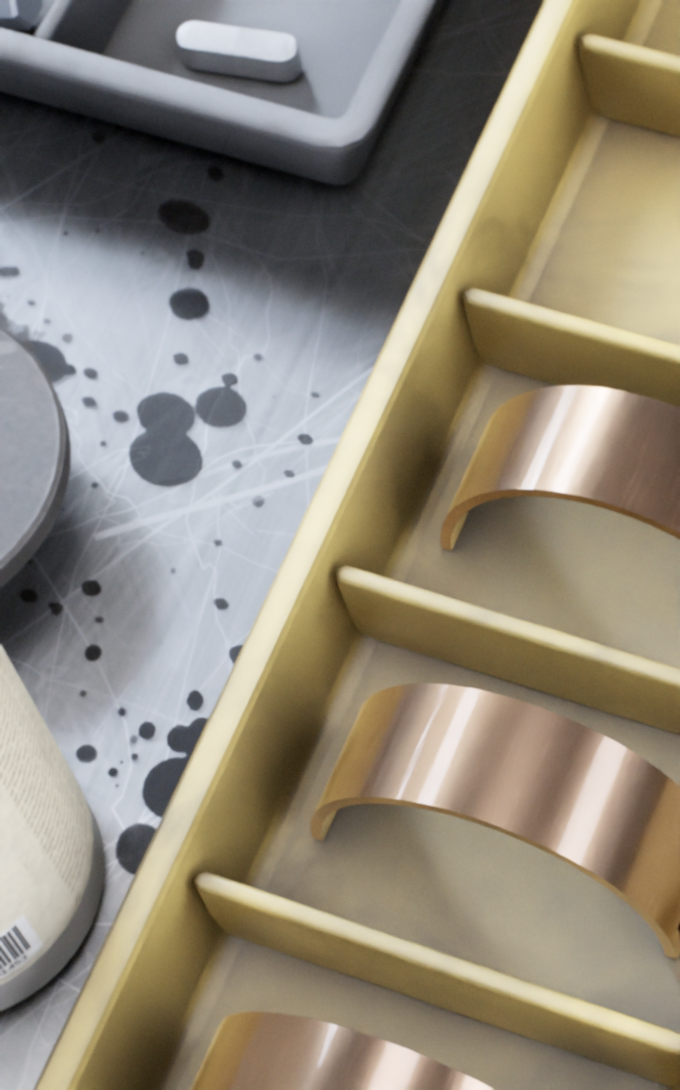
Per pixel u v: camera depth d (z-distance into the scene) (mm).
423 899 475
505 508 510
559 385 521
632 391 512
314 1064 424
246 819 472
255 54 554
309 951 464
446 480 514
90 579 514
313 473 520
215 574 512
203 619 508
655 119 543
